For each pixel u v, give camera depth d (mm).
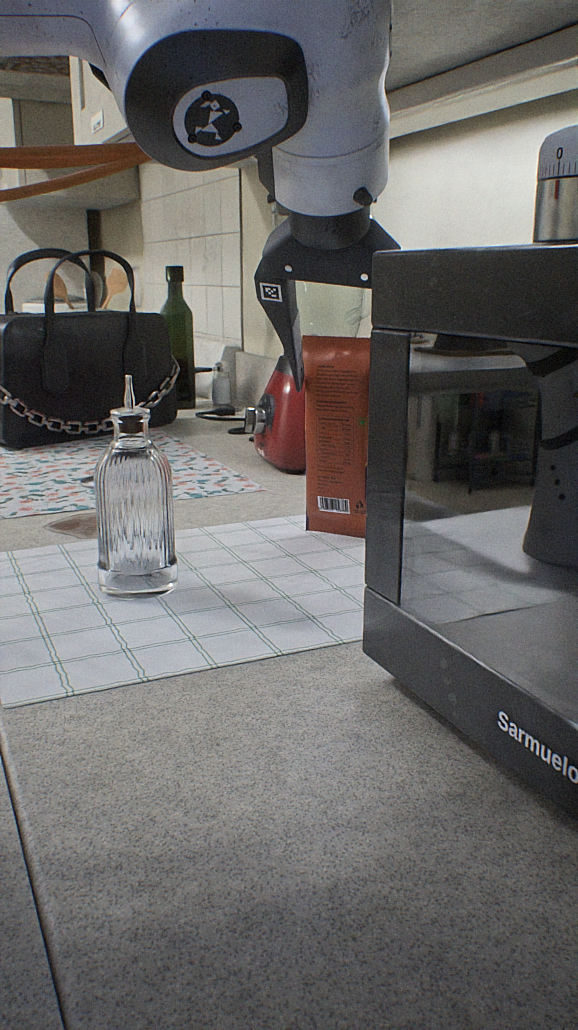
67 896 361
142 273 2442
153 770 453
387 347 489
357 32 498
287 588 715
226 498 1006
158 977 320
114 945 335
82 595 697
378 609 533
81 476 1110
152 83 483
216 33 477
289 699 529
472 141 1033
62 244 2777
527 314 378
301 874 375
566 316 356
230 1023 300
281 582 729
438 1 655
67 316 1290
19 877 372
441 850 391
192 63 476
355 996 311
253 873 375
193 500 997
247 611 666
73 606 674
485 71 816
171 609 668
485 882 370
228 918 349
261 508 963
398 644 515
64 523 901
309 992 313
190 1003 308
